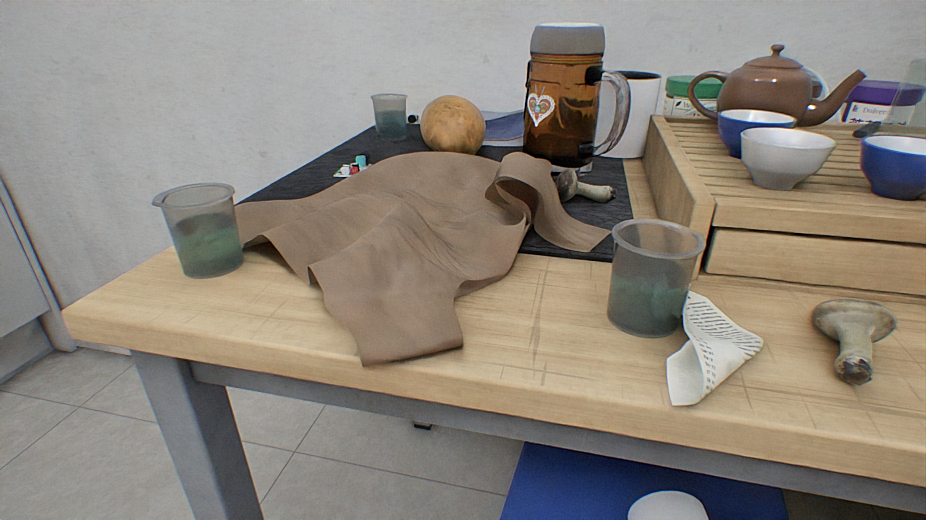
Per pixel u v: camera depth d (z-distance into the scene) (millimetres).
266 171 1032
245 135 1005
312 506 993
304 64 908
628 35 765
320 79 914
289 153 1000
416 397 289
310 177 565
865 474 240
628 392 260
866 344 269
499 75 837
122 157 1104
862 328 277
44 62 1039
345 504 997
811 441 239
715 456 294
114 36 973
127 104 1038
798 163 350
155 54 970
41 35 1011
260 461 1091
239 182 1060
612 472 534
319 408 1232
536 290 352
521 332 308
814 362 282
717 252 352
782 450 245
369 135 736
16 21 1010
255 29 900
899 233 317
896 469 235
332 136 960
